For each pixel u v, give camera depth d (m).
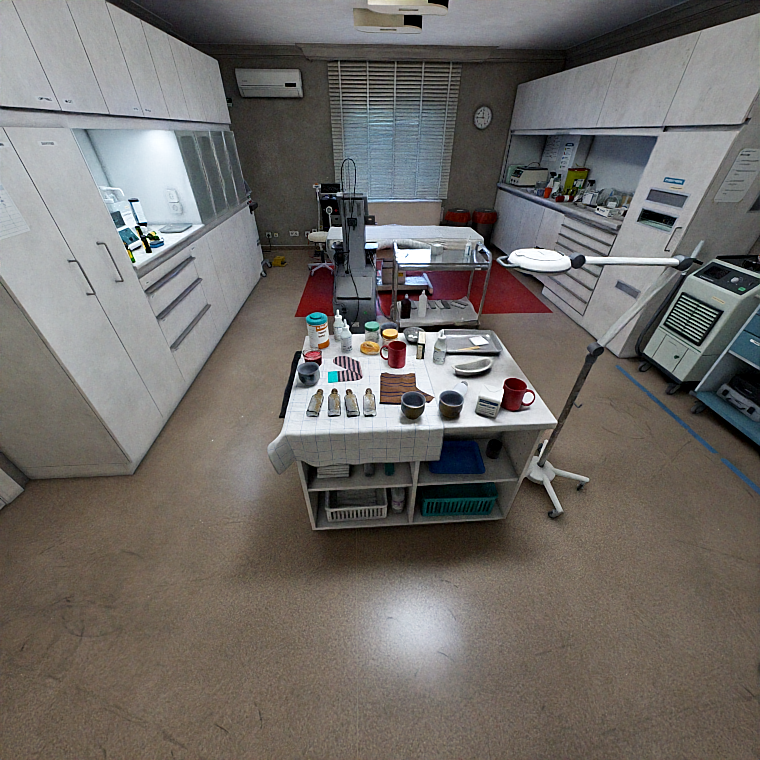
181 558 1.568
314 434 1.140
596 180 3.936
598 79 3.075
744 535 1.665
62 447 1.781
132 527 1.691
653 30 3.136
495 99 4.659
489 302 3.958
